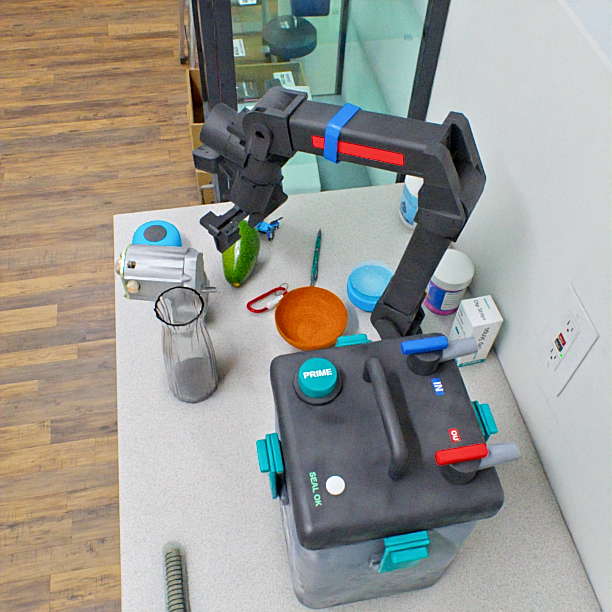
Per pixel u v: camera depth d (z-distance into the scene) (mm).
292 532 750
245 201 964
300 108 833
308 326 1129
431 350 706
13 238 2414
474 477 660
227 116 903
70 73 2997
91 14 3280
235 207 979
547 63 847
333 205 1310
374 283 1142
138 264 1019
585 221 809
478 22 1028
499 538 937
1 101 2865
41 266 2343
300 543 647
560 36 810
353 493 646
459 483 651
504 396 1071
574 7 764
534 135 904
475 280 1175
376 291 1142
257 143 861
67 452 1941
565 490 948
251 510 949
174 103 2897
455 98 1157
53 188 2569
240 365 1088
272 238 1244
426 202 785
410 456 670
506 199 1013
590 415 856
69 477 1897
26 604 1697
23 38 3142
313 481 651
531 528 947
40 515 1831
